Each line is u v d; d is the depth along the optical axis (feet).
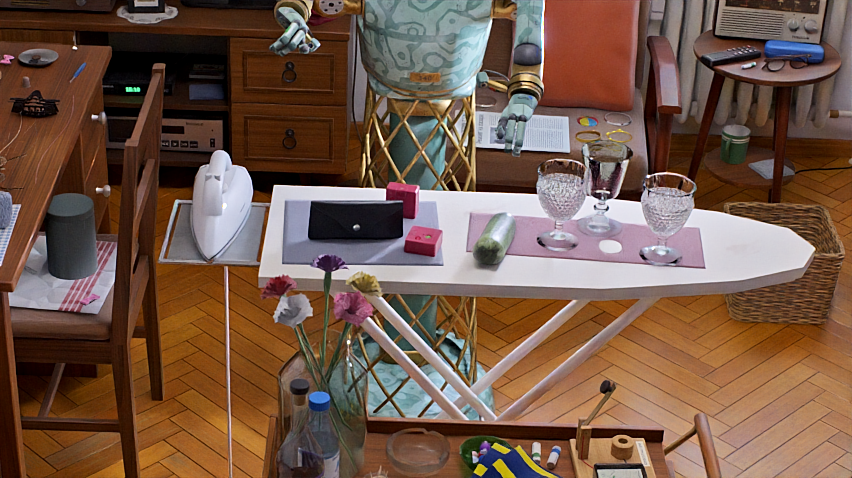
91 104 12.313
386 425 9.555
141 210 11.621
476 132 14.422
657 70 14.333
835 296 14.995
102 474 12.354
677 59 16.956
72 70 12.663
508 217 9.812
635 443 9.462
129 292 11.259
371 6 10.643
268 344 13.956
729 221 10.218
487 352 13.981
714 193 16.640
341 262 9.064
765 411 13.392
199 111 15.987
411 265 9.602
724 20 15.219
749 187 15.372
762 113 16.741
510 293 9.484
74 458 12.508
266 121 15.590
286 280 8.790
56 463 12.447
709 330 14.415
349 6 10.694
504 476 9.154
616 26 14.866
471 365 12.169
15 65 12.702
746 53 14.920
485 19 10.734
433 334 12.635
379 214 9.735
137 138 10.888
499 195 10.396
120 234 11.036
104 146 13.392
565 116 14.792
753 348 14.194
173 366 13.618
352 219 9.715
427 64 10.811
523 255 9.753
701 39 15.333
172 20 15.234
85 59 12.850
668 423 13.197
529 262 9.690
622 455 9.308
